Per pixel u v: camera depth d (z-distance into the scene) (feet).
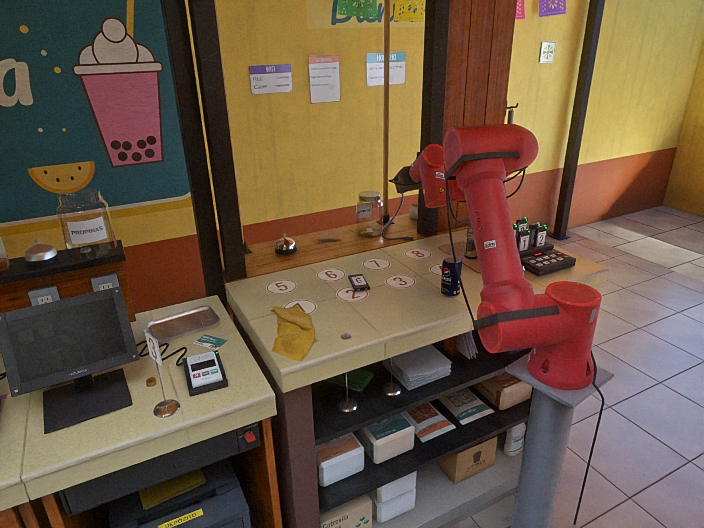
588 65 12.903
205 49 4.600
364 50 10.462
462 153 3.775
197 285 10.640
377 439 5.455
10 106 8.056
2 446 3.626
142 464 3.869
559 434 4.027
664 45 14.623
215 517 4.627
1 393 4.174
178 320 5.179
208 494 4.916
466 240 6.495
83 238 4.505
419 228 6.707
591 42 12.671
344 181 11.366
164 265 10.156
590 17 12.550
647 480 6.888
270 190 10.624
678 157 16.702
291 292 5.284
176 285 10.426
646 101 15.151
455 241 6.483
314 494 4.903
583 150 14.651
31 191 8.615
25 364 3.711
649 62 14.590
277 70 9.780
